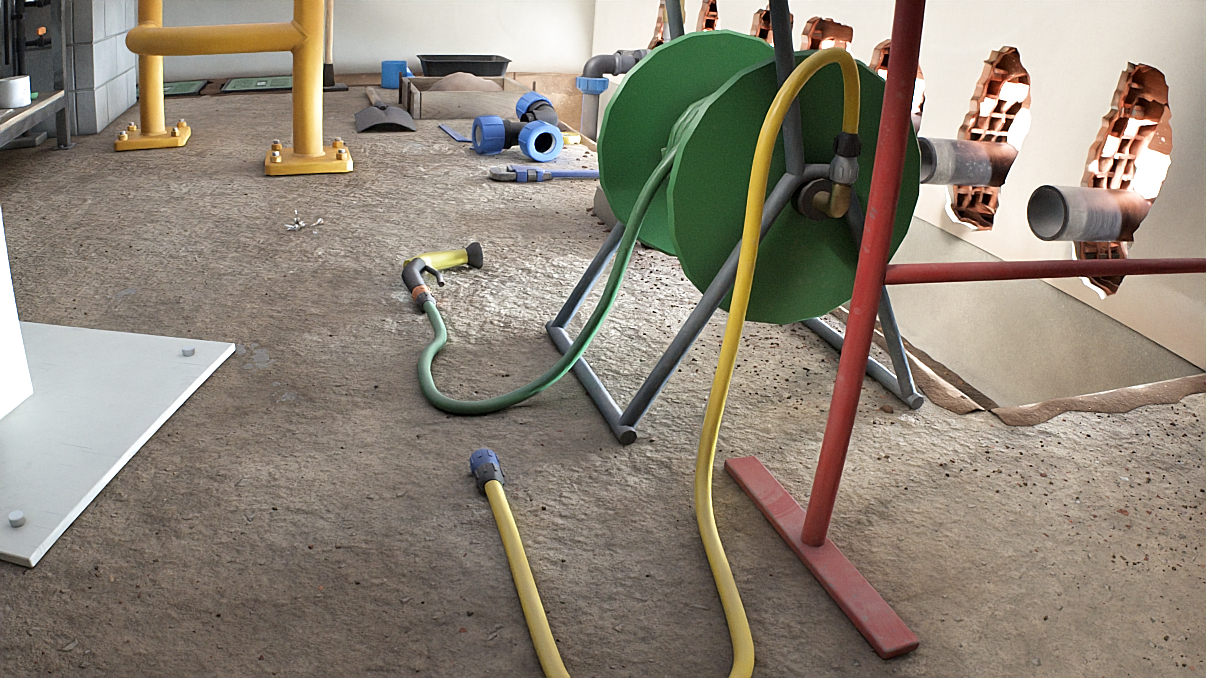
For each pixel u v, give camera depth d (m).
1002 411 1.149
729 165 0.962
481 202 1.989
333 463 0.943
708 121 0.932
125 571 0.728
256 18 3.979
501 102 3.052
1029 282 1.797
